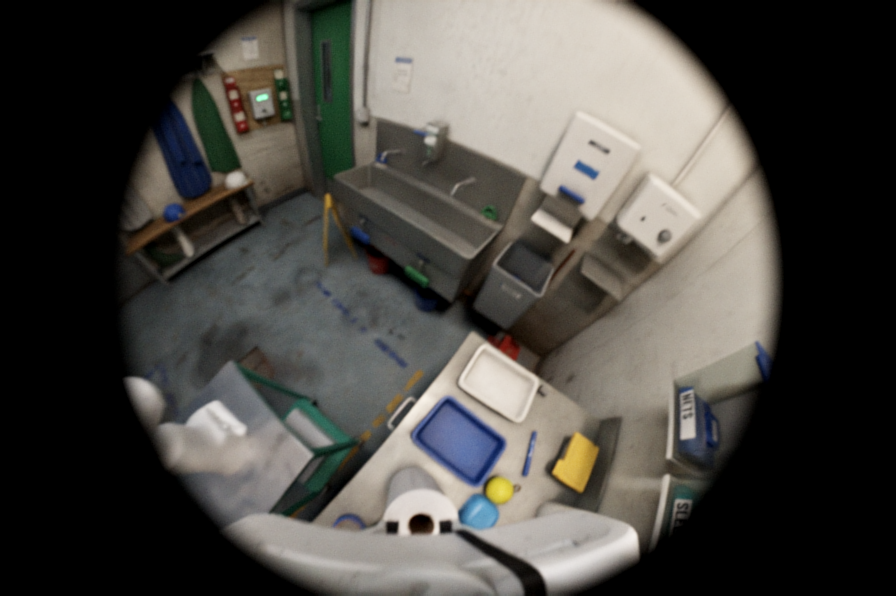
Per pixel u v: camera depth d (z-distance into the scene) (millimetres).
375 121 1222
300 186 2332
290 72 1302
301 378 1212
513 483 447
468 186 1155
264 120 1452
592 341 1046
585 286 1083
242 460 341
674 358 454
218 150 1237
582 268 880
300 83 1339
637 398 511
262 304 1441
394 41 787
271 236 1886
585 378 887
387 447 463
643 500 263
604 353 865
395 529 94
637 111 501
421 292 1803
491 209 1125
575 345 1221
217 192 1376
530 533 69
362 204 1212
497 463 480
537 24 484
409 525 242
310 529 64
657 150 533
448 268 1107
